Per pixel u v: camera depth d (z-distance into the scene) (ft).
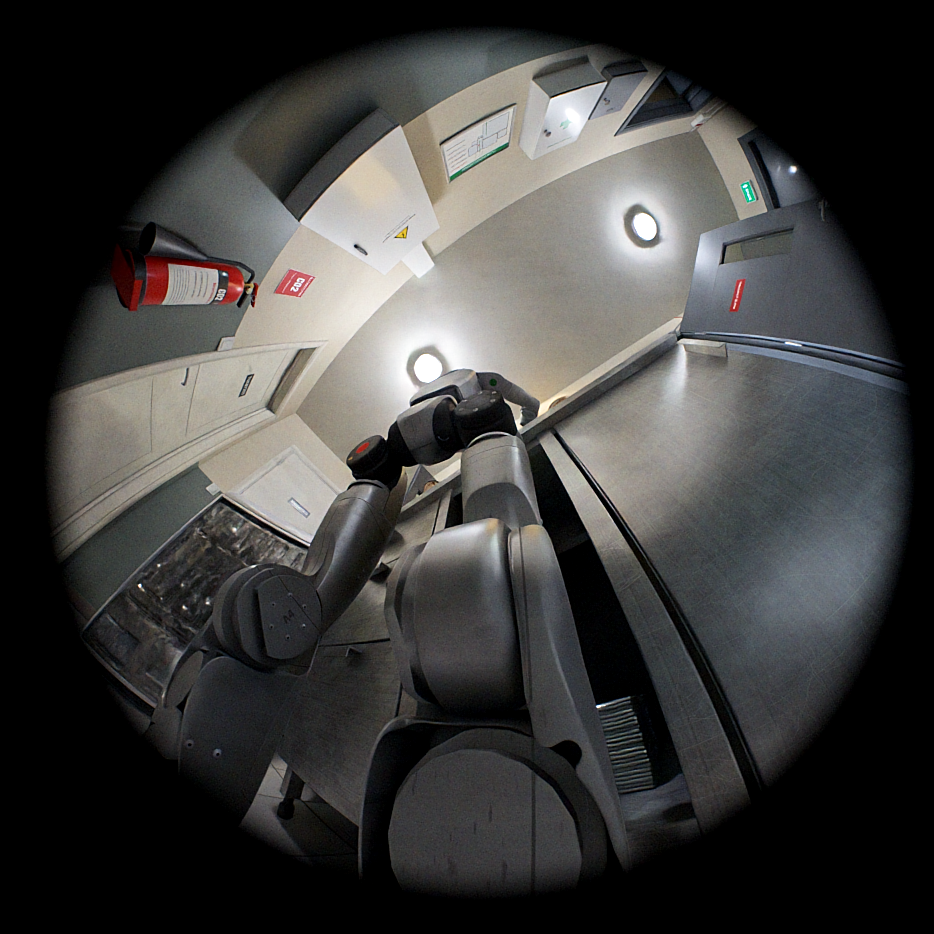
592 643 1.717
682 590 0.521
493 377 2.319
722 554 0.495
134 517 1.798
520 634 0.199
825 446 0.347
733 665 0.283
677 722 0.272
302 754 0.629
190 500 3.036
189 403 2.464
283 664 0.377
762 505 0.470
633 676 1.273
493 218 4.325
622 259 4.662
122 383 0.882
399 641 0.236
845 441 0.282
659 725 0.863
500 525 0.337
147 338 0.952
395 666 0.959
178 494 2.817
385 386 6.771
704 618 0.420
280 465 5.723
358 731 0.691
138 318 0.733
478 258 4.929
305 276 2.480
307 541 2.910
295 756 0.622
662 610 0.516
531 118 1.382
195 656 0.240
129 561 1.461
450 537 0.312
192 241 0.752
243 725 0.204
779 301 1.762
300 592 0.511
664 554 0.645
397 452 1.258
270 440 5.735
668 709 0.310
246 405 4.396
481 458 0.810
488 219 4.342
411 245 3.230
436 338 6.076
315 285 2.863
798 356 1.759
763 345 2.389
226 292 1.262
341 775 0.489
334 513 0.894
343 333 5.310
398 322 5.798
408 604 0.262
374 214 1.972
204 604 1.419
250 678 0.286
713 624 0.391
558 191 3.797
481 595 0.218
